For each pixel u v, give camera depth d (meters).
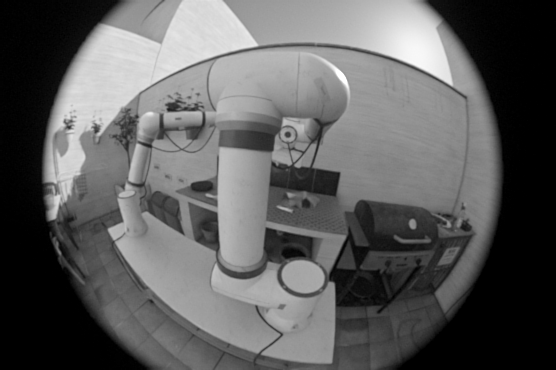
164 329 0.398
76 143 0.673
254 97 0.176
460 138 0.536
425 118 0.689
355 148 0.955
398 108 0.771
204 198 0.826
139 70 1.416
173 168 1.562
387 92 0.774
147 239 0.481
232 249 0.226
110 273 0.546
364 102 0.860
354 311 0.708
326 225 0.651
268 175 0.234
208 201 0.795
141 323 0.335
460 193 0.589
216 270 0.257
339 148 0.993
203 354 0.331
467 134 0.473
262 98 0.180
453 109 0.515
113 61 0.830
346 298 0.743
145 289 0.537
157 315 0.480
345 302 0.708
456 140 0.567
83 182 0.745
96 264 0.499
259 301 0.225
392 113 0.800
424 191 0.798
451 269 0.395
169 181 1.641
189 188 0.948
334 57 0.839
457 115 0.503
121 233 0.432
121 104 1.344
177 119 0.558
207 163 1.367
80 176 0.696
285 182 1.157
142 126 0.469
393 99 0.770
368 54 0.738
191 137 1.176
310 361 0.135
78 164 0.754
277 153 0.765
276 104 0.193
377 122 0.860
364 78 0.811
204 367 0.235
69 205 0.563
